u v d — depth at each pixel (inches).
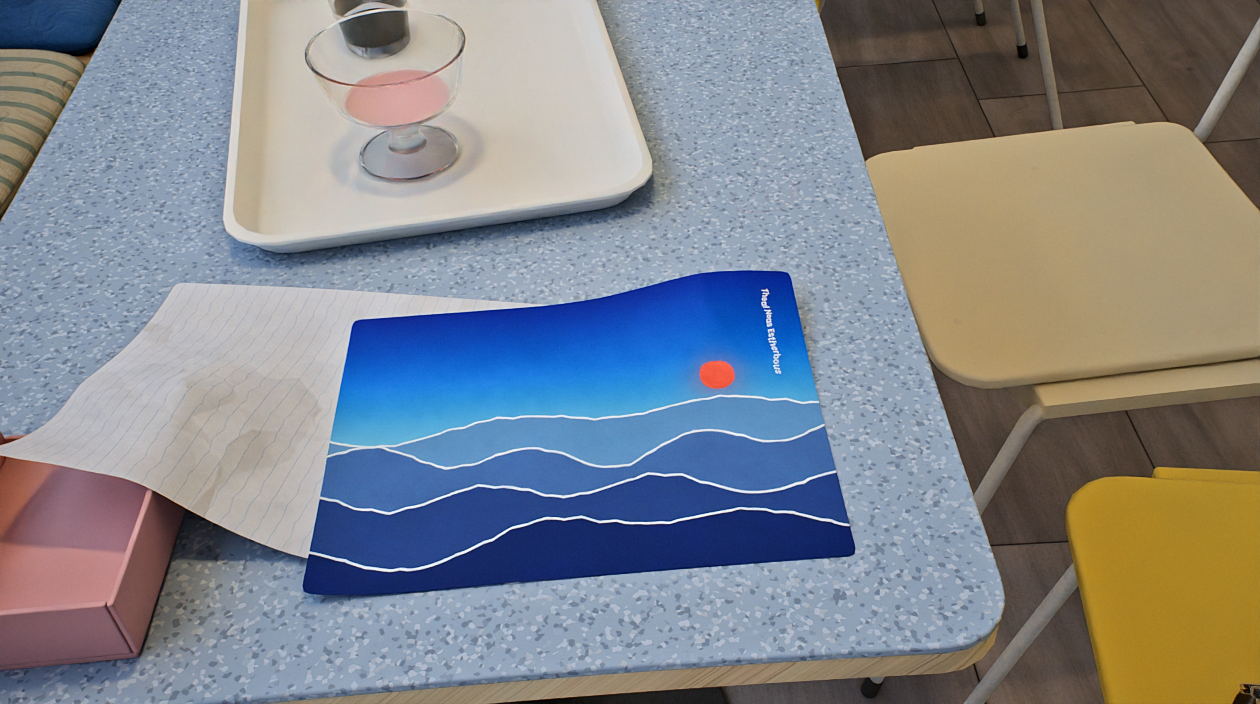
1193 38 96.07
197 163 36.05
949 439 26.83
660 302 29.85
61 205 34.71
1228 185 51.49
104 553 25.39
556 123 36.76
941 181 52.75
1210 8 99.21
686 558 24.71
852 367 28.62
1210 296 46.53
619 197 33.22
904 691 55.61
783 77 38.34
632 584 24.33
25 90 59.27
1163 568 37.60
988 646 23.80
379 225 32.06
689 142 35.92
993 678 49.48
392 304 31.00
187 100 38.63
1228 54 94.08
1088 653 56.76
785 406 27.72
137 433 25.57
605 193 32.72
